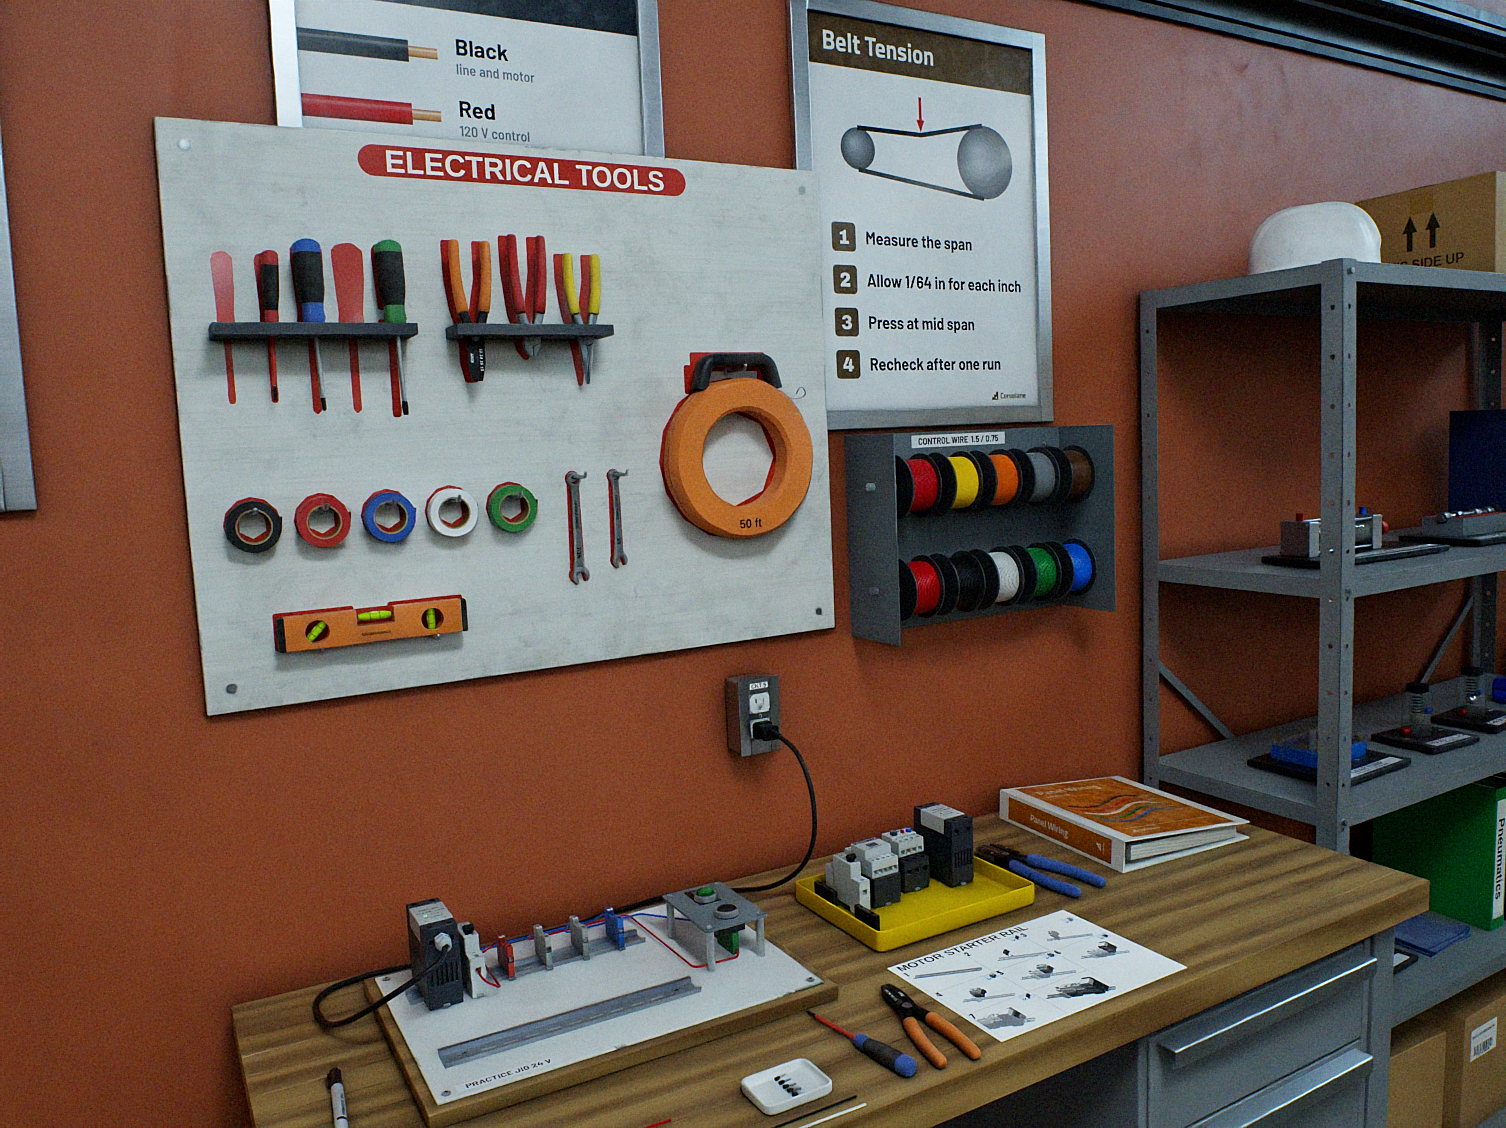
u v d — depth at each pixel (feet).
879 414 5.850
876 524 5.624
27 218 3.995
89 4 4.037
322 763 4.646
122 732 4.270
